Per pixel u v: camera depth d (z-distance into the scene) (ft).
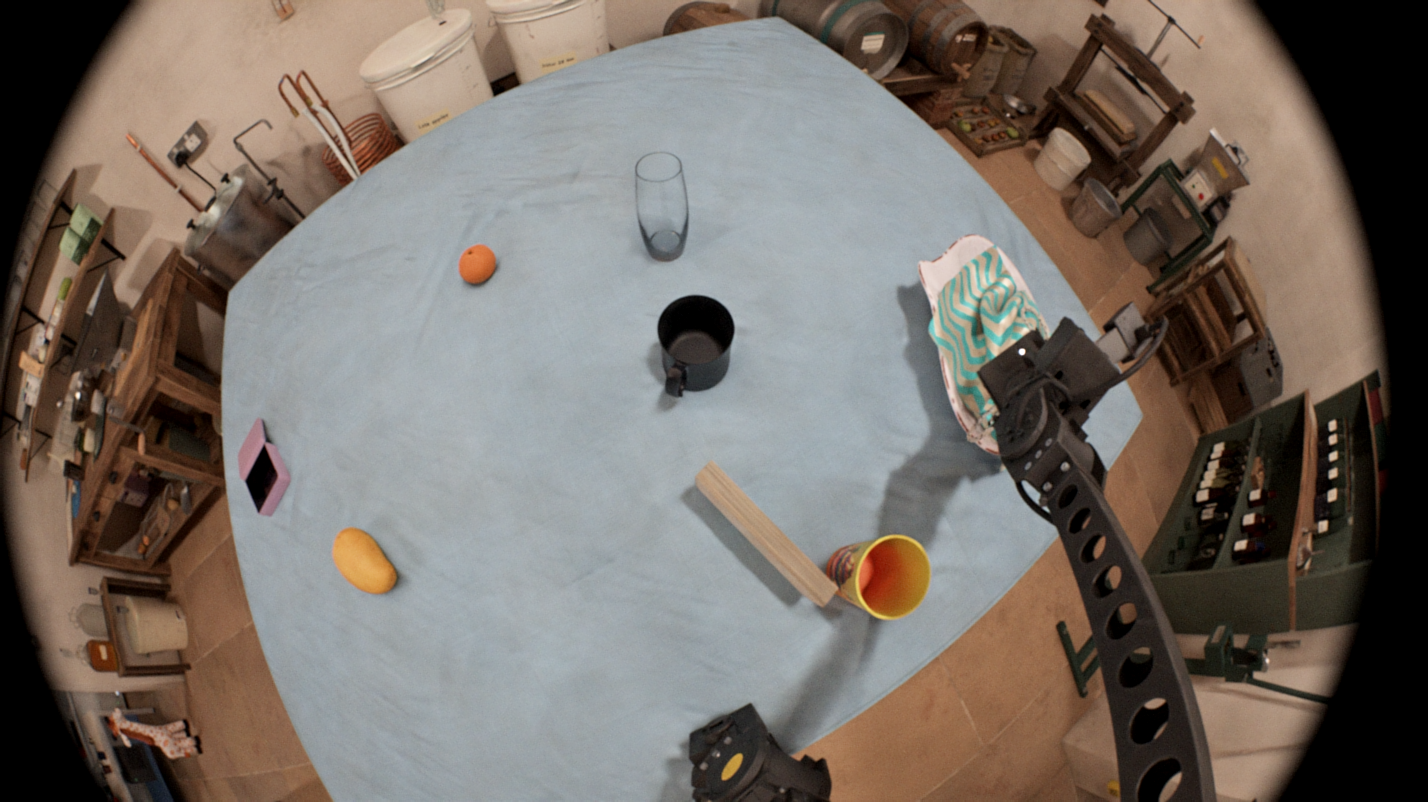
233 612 3.682
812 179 2.155
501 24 2.432
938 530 1.642
